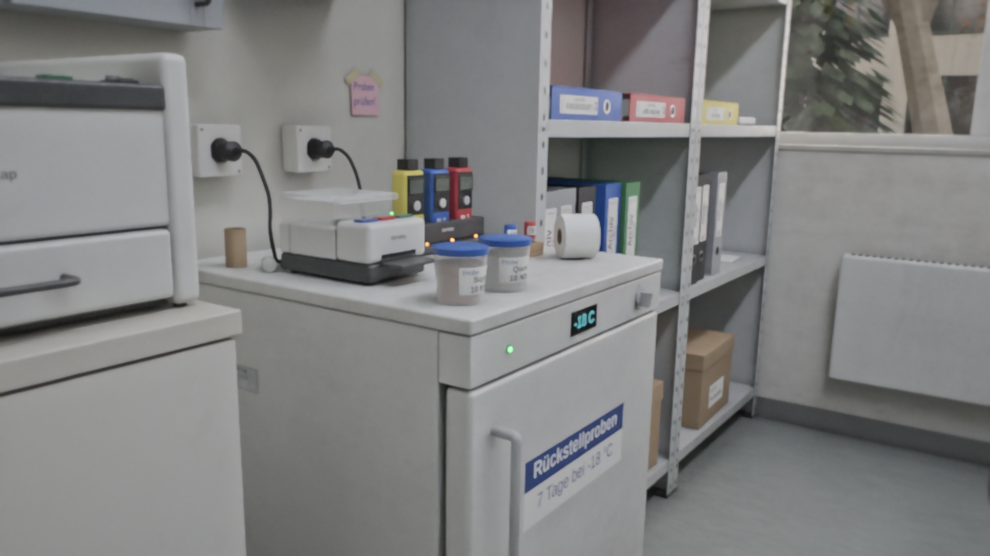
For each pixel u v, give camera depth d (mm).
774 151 2844
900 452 2720
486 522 997
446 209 1418
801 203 2829
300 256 1148
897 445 2768
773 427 2927
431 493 990
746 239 2950
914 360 2622
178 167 784
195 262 815
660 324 2308
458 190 1440
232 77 1320
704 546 2085
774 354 2967
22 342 679
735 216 2960
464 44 1564
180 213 793
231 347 811
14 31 1038
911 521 2240
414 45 1634
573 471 1180
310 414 1096
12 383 635
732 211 2963
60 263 699
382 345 997
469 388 930
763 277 2936
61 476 681
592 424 1214
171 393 760
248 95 1350
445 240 1404
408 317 963
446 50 1591
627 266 1279
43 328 725
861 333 2702
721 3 2718
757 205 2908
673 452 2342
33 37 1058
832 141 2902
